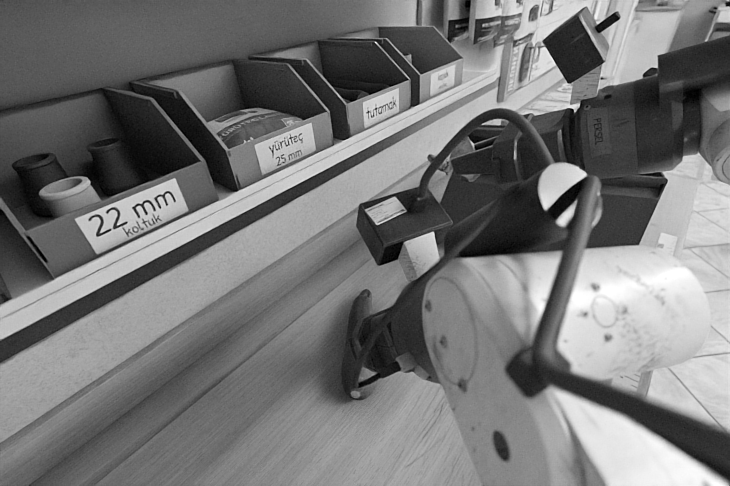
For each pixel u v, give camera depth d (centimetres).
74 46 33.7
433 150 94.7
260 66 41.5
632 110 31.2
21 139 32.4
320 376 52.2
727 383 133.9
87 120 35.6
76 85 34.7
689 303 16.4
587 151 33.8
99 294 43.8
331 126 39.0
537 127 37.8
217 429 47.1
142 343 50.2
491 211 17.0
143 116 32.5
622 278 16.2
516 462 12.3
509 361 11.9
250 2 44.7
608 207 56.7
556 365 10.6
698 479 10.2
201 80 42.7
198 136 33.0
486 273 15.1
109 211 25.2
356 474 41.5
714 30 359.7
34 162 31.5
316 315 62.0
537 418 11.4
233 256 57.1
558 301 12.0
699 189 243.4
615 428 11.0
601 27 32.1
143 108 31.6
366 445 44.0
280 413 48.2
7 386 39.7
